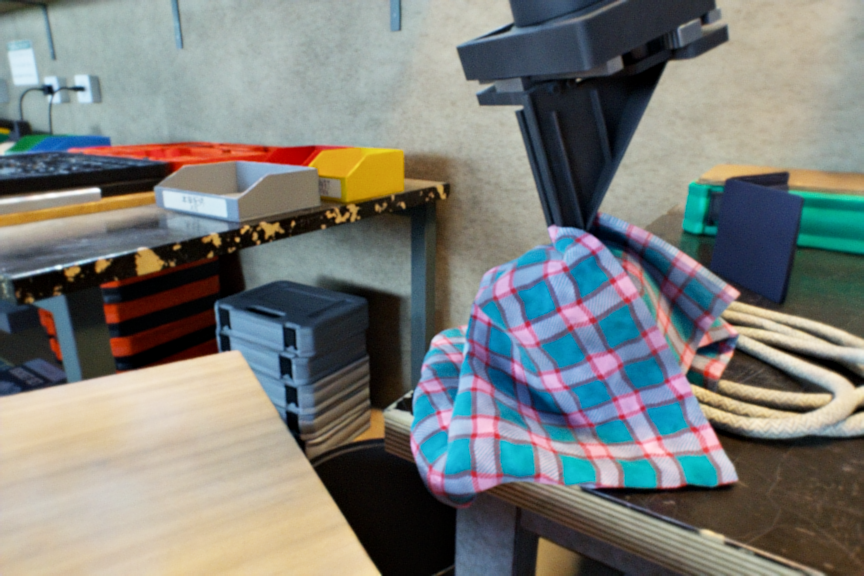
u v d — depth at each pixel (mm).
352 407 1255
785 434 269
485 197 1143
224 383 329
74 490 237
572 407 276
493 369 293
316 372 1140
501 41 251
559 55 223
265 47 1376
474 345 298
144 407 303
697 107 889
